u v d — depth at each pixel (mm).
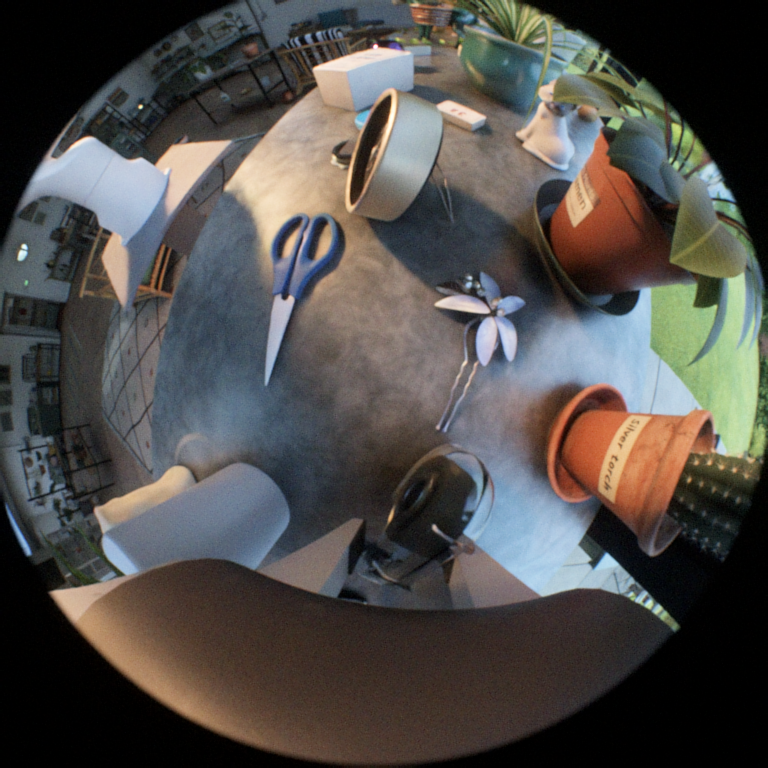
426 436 148
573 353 136
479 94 133
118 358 1261
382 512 151
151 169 168
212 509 97
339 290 152
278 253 157
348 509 154
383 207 107
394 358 149
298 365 156
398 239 148
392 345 149
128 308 226
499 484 143
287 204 156
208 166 203
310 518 157
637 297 106
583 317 134
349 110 150
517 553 140
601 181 55
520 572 139
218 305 163
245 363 160
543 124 94
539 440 140
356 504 153
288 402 157
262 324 158
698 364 779
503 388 142
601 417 104
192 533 74
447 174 143
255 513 121
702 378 764
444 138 142
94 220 891
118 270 225
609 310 120
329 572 60
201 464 167
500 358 142
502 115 133
